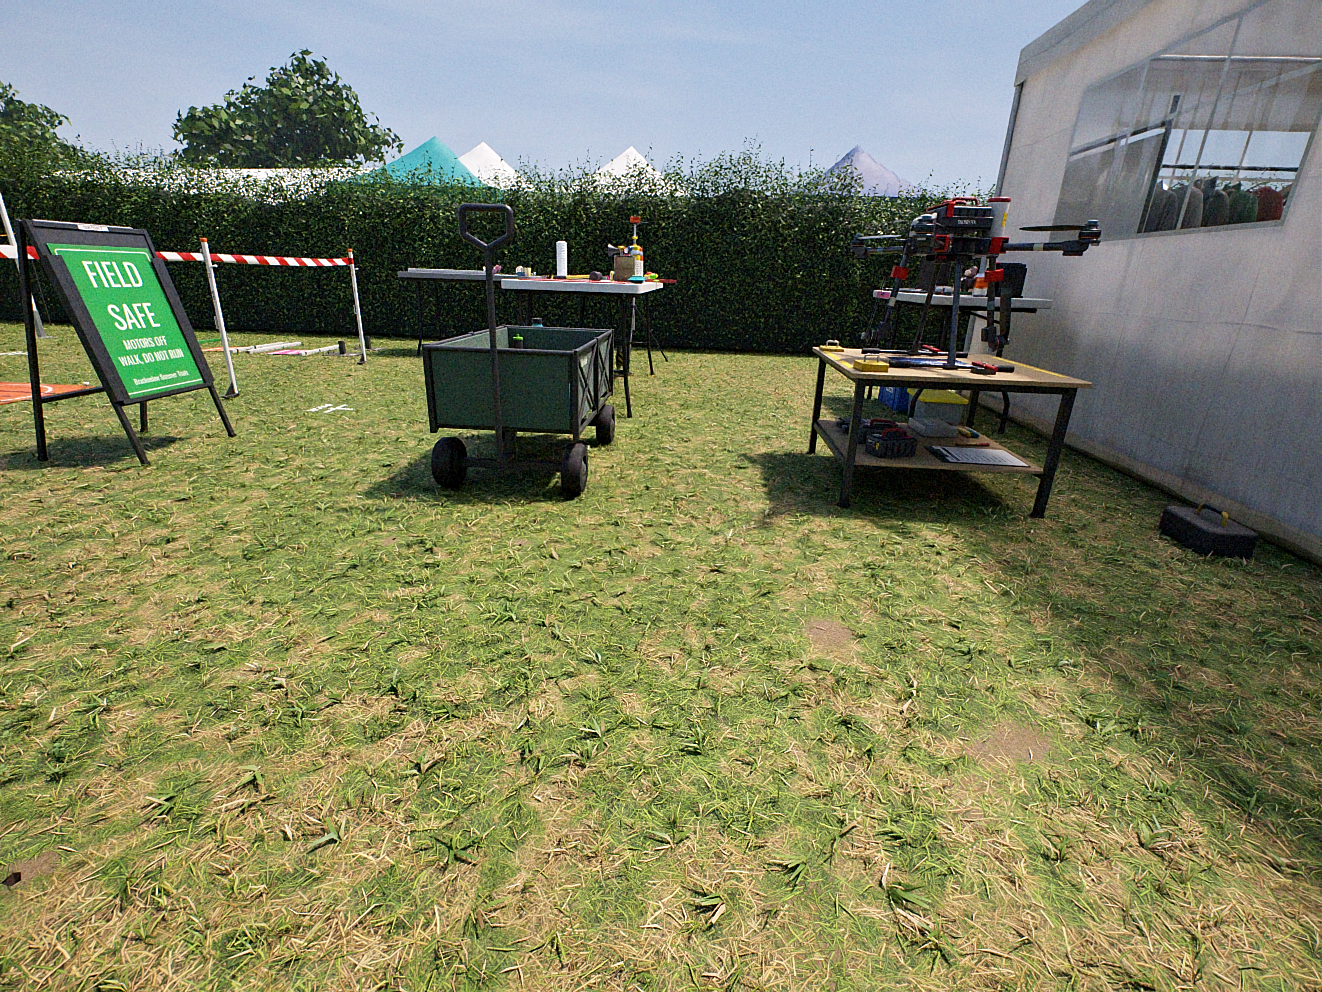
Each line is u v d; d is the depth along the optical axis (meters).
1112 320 2.874
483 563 1.724
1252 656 1.388
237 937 0.739
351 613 1.454
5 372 4.192
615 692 1.213
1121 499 2.402
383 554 1.756
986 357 2.645
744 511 2.176
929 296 2.452
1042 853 0.901
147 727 1.080
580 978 0.720
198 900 0.778
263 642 1.332
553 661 1.303
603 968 0.732
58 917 0.766
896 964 0.747
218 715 1.115
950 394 3.680
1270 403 2.059
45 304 6.864
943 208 2.154
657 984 0.717
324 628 1.391
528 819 0.926
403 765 1.018
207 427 3.009
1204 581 1.762
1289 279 2.017
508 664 1.288
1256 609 1.624
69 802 0.915
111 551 1.716
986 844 0.912
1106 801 0.996
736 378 5.018
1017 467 2.214
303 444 2.746
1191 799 1.006
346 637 1.361
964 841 0.916
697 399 4.118
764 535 1.979
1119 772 1.057
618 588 1.614
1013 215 3.853
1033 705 1.219
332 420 3.134
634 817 0.936
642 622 1.457
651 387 4.417
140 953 0.730
